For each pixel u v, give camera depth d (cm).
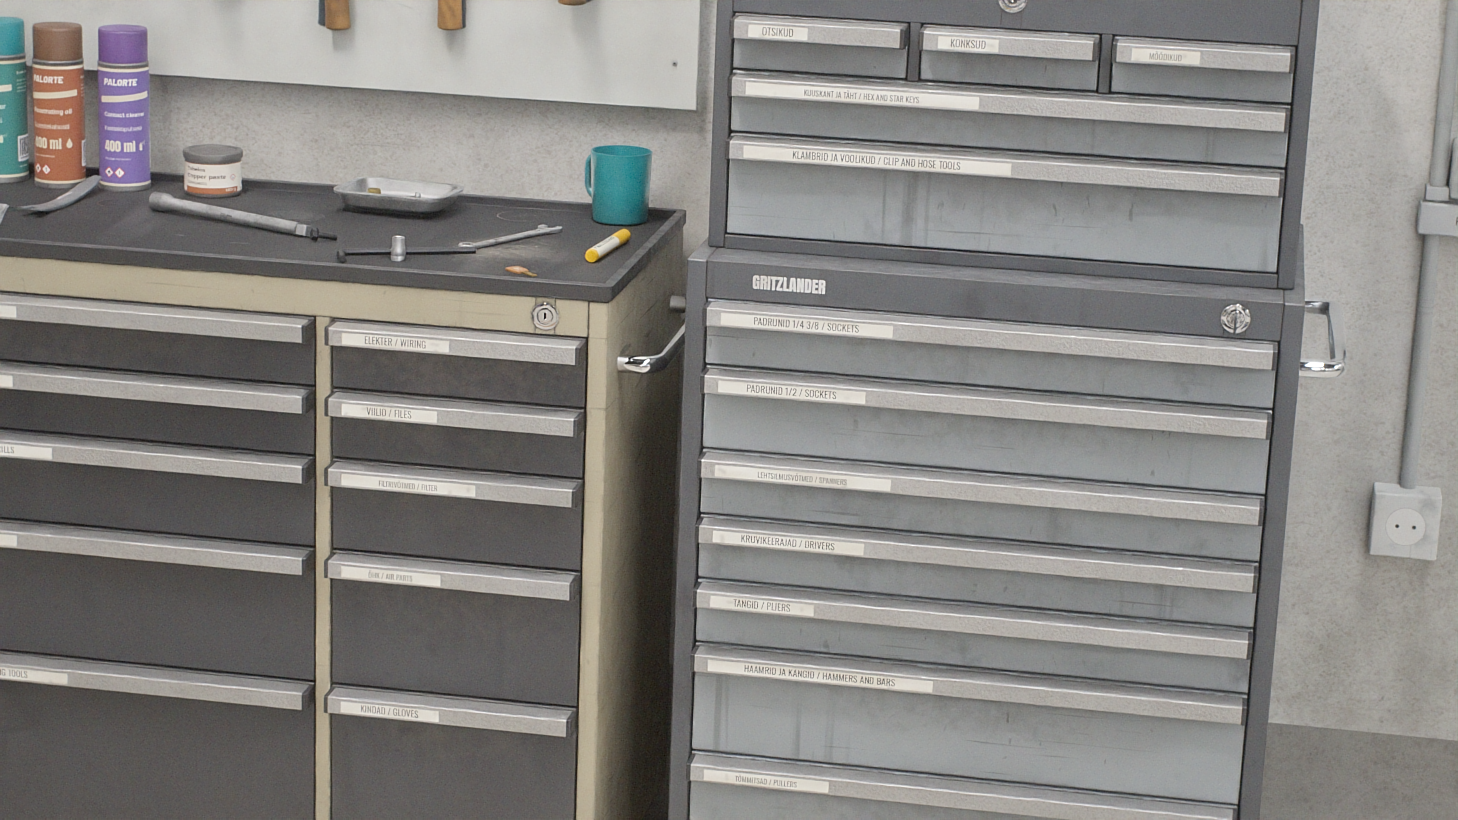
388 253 368.4
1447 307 384.9
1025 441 348.1
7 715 380.8
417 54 397.7
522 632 365.4
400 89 399.3
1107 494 344.6
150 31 403.5
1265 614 348.0
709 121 396.0
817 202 352.1
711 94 395.1
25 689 379.4
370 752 373.0
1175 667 351.7
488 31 395.2
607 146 393.3
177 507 369.4
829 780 359.5
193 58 403.4
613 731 377.0
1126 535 348.8
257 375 363.1
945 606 354.1
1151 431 345.1
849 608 353.6
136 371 366.5
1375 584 395.6
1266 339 340.0
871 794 359.0
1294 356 339.9
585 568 361.7
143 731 377.9
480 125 401.7
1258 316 339.5
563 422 354.1
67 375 364.7
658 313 383.9
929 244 350.9
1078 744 356.2
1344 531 394.6
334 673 371.2
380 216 390.1
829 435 352.1
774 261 349.7
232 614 371.7
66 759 380.9
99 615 375.0
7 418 370.5
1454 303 384.6
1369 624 397.1
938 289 345.3
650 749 403.6
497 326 356.0
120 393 363.3
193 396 361.7
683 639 361.7
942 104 343.2
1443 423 388.7
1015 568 348.7
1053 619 351.0
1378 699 399.4
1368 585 395.8
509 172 402.7
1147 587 349.9
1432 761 400.3
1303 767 403.7
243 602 371.0
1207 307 340.3
